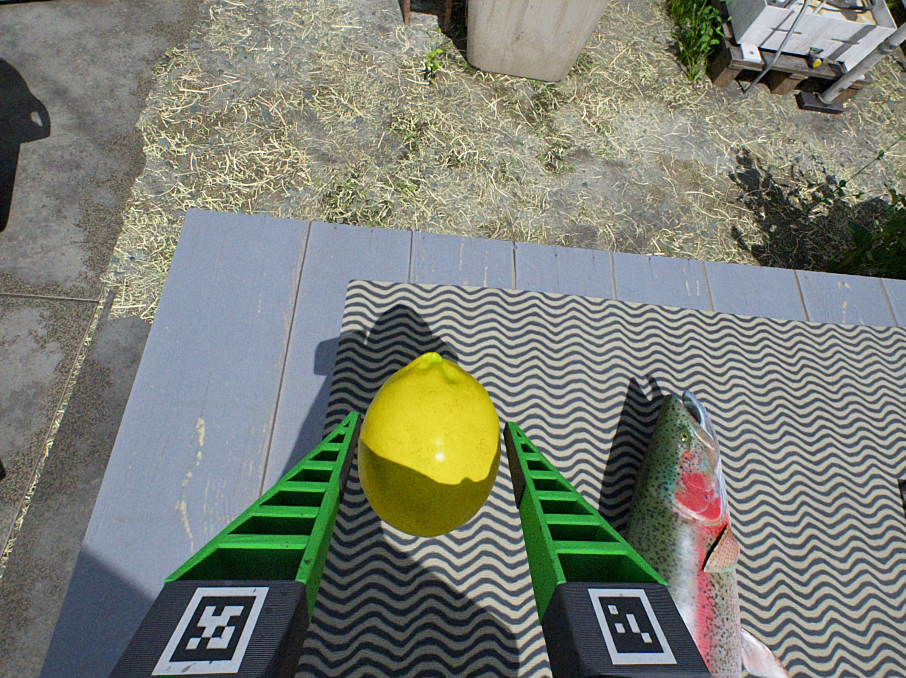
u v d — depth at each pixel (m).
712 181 1.750
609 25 1.998
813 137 1.943
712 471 0.337
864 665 0.366
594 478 0.385
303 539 0.116
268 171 1.441
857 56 1.922
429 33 1.793
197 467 0.340
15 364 1.117
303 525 0.127
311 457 0.149
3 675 0.912
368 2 1.800
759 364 0.454
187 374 0.363
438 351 0.404
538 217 1.551
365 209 1.449
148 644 0.088
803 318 0.486
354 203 1.450
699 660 0.101
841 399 0.455
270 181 1.429
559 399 0.406
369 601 0.326
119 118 1.417
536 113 1.730
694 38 1.905
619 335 0.440
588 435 0.398
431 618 0.328
